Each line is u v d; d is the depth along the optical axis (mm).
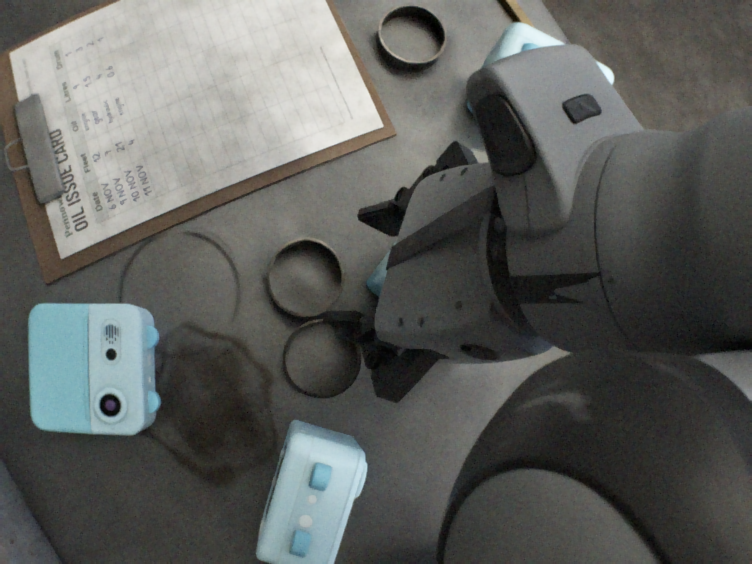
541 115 229
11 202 489
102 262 495
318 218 521
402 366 341
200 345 499
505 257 275
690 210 179
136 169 502
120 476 478
